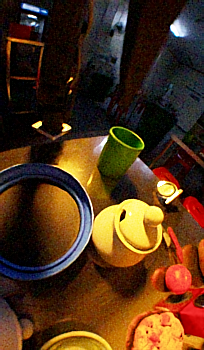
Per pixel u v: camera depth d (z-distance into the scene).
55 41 0.143
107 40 2.742
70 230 0.178
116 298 0.131
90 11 0.108
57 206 0.194
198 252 0.220
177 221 0.276
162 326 0.102
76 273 0.141
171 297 0.147
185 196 1.726
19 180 0.194
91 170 0.286
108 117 2.693
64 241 0.163
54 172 0.219
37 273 0.116
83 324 0.097
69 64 0.185
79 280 0.136
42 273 0.115
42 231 0.158
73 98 1.545
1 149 1.065
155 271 0.175
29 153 0.250
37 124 0.313
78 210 0.206
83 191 0.206
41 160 0.251
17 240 0.137
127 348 0.083
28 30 0.763
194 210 0.834
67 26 0.124
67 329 0.088
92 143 0.364
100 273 0.151
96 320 0.104
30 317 0.084
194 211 0.827
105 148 0.256
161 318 0.110
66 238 0.167
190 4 1.095
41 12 1.210
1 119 1.010
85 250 0.168
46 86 0.214
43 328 0.080
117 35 2.714
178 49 3.445
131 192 0.286
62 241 0.162
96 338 0.077
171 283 0.146
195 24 1.605
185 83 5.108
